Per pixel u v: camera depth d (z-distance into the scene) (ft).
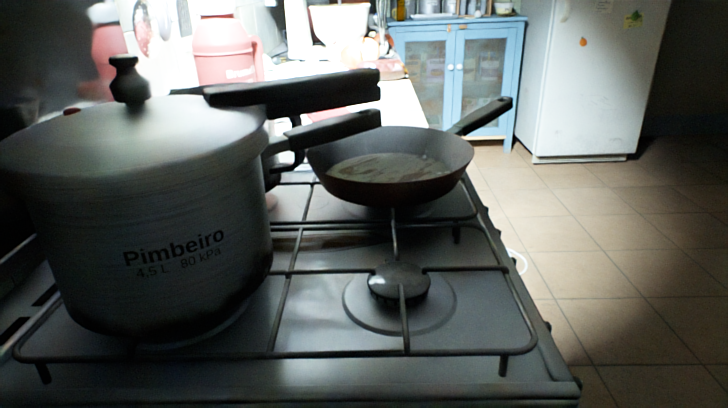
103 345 1.441
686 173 9.031
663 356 4.847
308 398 1.201
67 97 2.124
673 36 9.994
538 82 9.067
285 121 3.192
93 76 2.326
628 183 8.721
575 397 1.179
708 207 7.749
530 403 1.194
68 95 2.137
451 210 2.169
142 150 1.098
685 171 9.119
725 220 7.337
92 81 2.316
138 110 1.266
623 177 8.978
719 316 5.362
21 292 1.646
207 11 2.751
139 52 2.797
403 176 2.217
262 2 6.101
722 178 8.758
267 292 1.652
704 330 5.167
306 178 2.588
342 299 1.594
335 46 5.161
